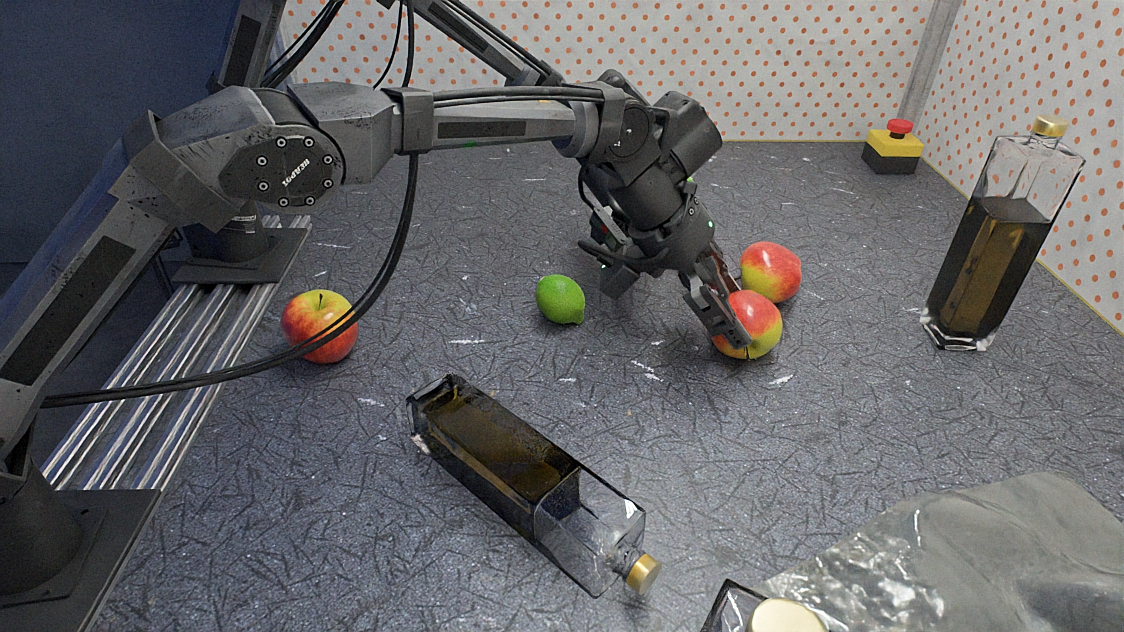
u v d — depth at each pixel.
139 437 0.612
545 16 1.100
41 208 2.304
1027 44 0.935
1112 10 0.796
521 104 0.514
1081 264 0.844
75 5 1.927
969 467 0.620
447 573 0.523
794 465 0.618
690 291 0.633
